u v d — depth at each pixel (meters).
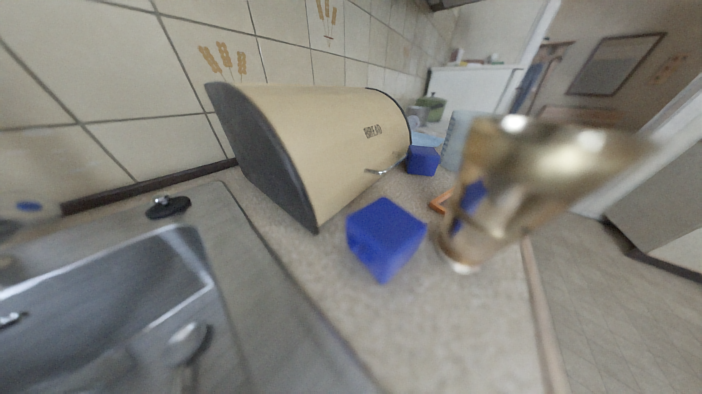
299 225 0.214
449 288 0.146
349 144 0.232
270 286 0.143
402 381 0.096
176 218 0.214
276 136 0.154
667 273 0.937
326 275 0.156
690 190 0.879
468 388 0.094
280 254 0.175
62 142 0.195
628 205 1.164
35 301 0.139
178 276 0.227
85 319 0.167
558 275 0.933
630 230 1.084
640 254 1.001
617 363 0.605
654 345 0.649
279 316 0.123
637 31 1.659
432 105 0.916
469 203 0.120
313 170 0.182
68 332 0.160
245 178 0.322
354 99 0.291
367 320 0.125
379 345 0.111
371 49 0.594
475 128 0.105
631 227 1.086
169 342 0.192
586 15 1.823
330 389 0.092
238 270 0.155
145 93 0.234
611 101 1.962
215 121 0.316
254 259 0.166
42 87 0.173
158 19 0.218
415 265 0.167
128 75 0.216
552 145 0.071
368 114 0.289
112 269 0.173
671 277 0.915
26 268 0.146
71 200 0.214
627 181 1.179
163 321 0.221
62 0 0.164
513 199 0.094
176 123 0.273
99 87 0.201
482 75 0.936
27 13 0.153
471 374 0.099
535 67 2.210
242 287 0.141
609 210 1.288
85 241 0.176
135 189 0.256
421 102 0.949
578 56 1.987
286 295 0.136
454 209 0.139
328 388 0.092
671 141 0.990
